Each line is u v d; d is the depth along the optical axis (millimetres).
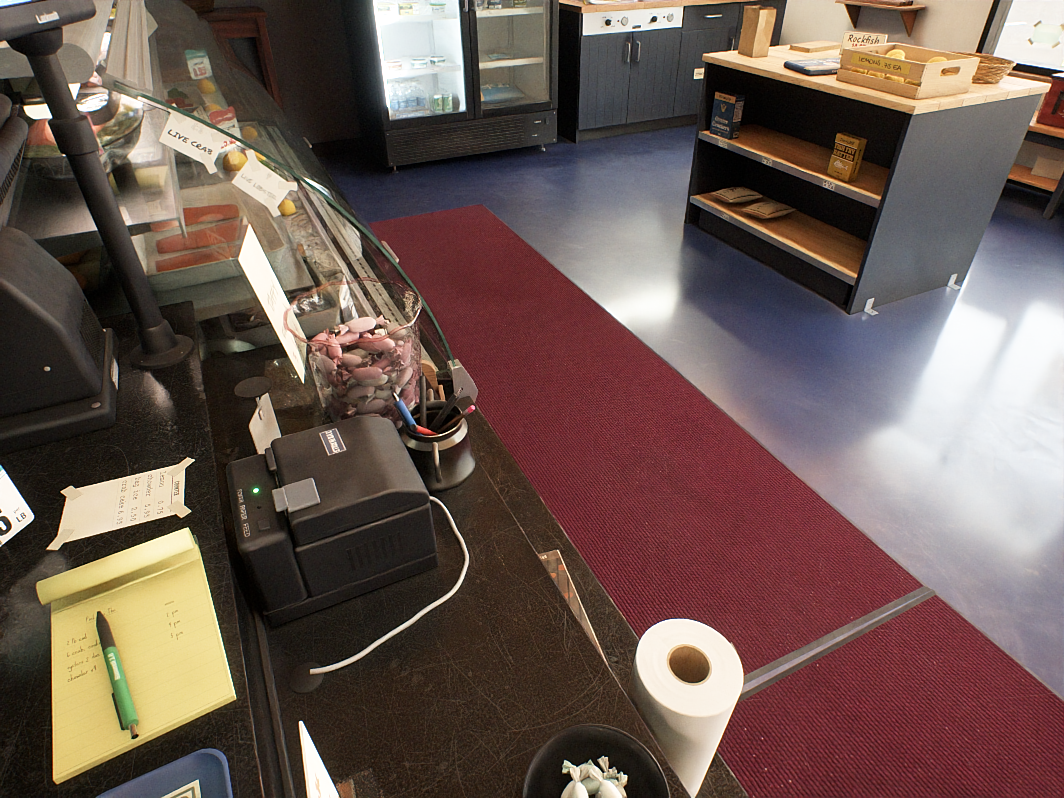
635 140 5128
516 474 1259
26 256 794
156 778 477
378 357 991
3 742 511
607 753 598
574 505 1976
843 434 2240
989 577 1757
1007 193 4103
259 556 655
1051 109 3630
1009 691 1495
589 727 598
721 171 3659
